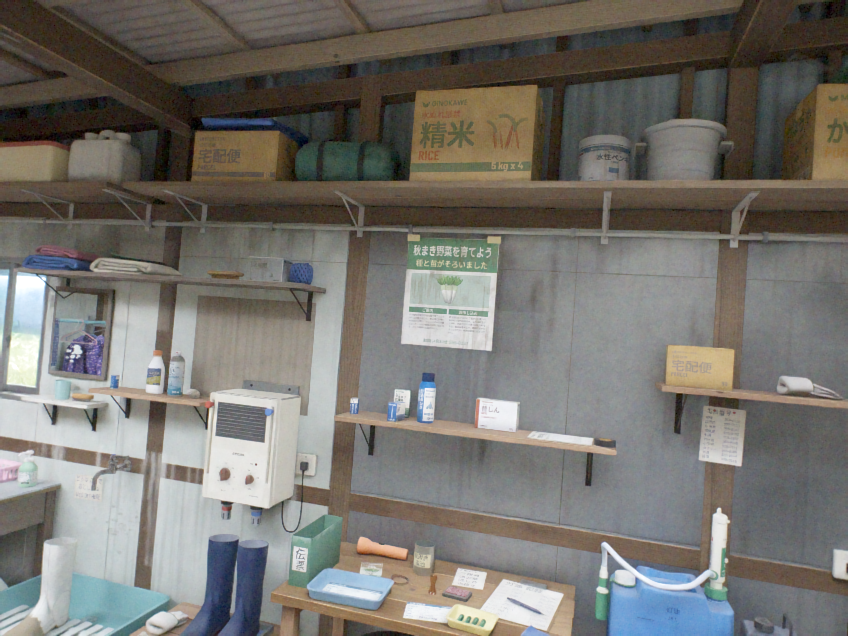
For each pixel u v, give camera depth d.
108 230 2.747
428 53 2.221
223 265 2.564
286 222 2.486
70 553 2.381
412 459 2.278
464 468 2.219
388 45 2.224
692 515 1.990
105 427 2.701
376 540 2.304
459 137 1.989
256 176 2.218
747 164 1.992
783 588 1.903
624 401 2.069
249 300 2.515
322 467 2.384
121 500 2.656
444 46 2.167
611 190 1.863
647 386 2.050
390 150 2.158
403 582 1.988
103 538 2.674
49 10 1.949
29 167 2.530
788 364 1.931
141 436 2.642
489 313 2.216
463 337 2.240
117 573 2.642
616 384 2.079
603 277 2.110
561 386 2.132
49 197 2.694
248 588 2.222
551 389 2.142
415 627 1.705
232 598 2.471
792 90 2.057
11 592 2.486
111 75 2.205
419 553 2.058
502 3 2.082
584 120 2.254
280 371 2.456
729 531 1.953
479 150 1.966
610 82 2.246
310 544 1.886
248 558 2.219
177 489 2.574
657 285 2.057
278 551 2.421
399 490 2.287
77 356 2.739
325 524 2.140
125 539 2.639
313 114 2.590
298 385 2.429
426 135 2.025
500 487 2.177
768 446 1.935
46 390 2.810
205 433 2.548
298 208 2.471
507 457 2.175
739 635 1.932
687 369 1.851
